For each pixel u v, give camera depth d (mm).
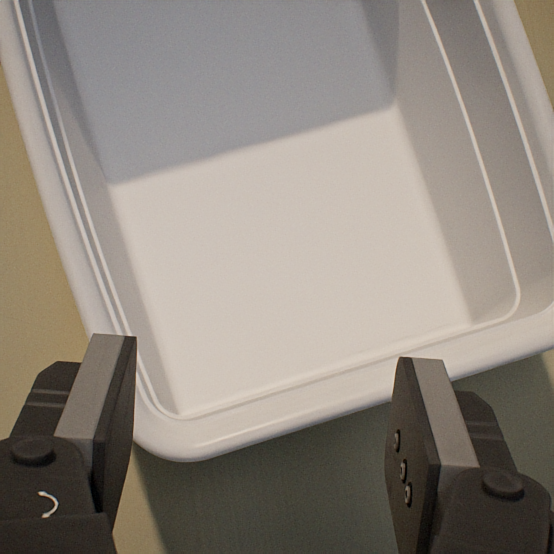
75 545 111
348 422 463
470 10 407
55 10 483
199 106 483
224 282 469
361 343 468
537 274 406
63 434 144
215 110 483
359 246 476
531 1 507
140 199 473
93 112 478
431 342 419
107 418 149
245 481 455
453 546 116
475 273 457
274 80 488
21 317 461
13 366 457
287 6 495
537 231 398
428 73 456
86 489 130
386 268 475
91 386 157
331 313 470
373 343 469
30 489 129
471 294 465
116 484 163
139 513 450
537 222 396
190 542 449
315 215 477
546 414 471
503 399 470
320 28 494
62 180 373
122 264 445
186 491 453
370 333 469
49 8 468
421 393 164
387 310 472
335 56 492
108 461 149
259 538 451
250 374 462
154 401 407
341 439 462
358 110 488
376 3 481
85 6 487
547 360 475
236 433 354
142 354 416
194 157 478
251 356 464
